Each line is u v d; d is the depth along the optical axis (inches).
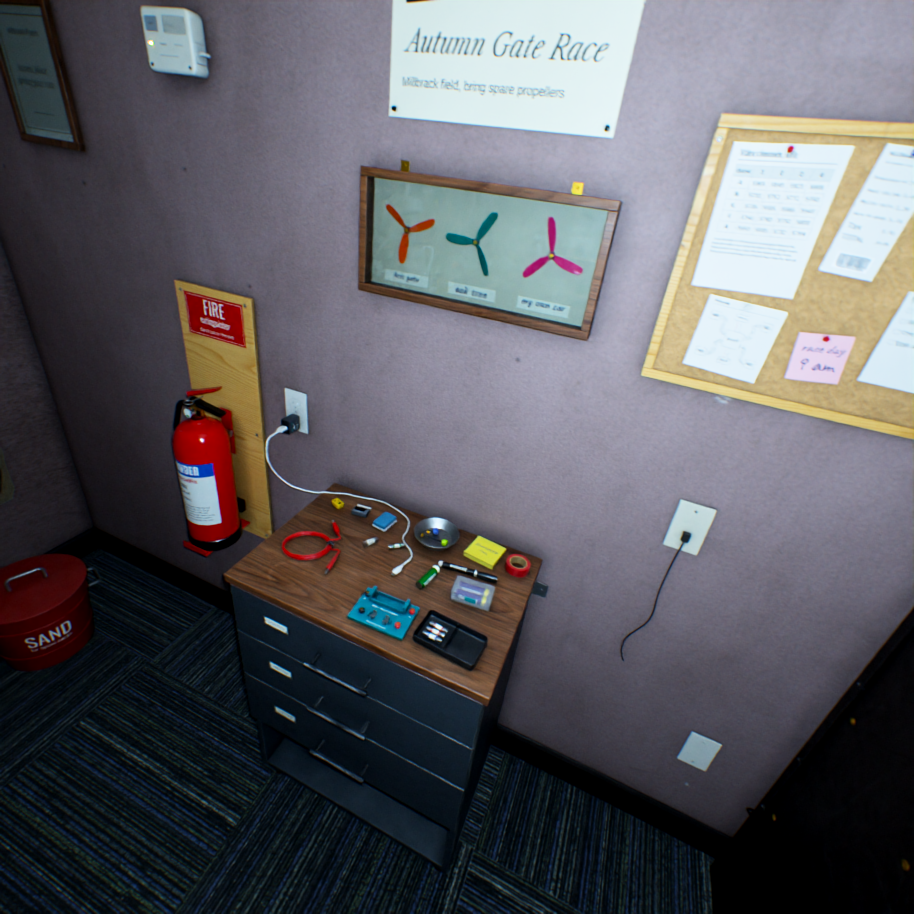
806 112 27.01
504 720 58.45
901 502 32.78
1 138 52.18
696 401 35.26
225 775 54.32
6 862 46.36
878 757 32.95
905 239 27.24
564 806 55.59
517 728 58.11
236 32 37.65
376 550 44.02
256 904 45.54
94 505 77.08
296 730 45.79
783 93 27.07
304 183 40.46
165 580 76.87
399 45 33.49
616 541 42.51
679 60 28.18
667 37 27.99
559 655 50.62
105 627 68.66
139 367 58.71
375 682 37.29
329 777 52.54
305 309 45.58
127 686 61.75
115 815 50.20
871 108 26.04
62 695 59.96
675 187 30.62
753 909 42.35
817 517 35.21
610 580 44.39
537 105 31.68
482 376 41.20
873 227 27.46
